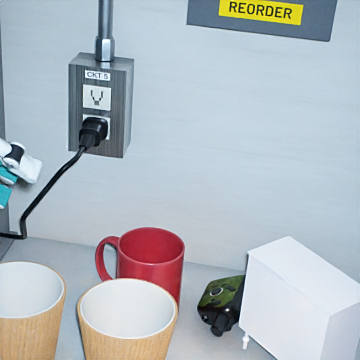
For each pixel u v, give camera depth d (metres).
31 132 1.045
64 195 1.086
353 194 1.002
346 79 0.928
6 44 0.987
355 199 1.005
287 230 1.048
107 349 0.788
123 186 1.061
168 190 1.051
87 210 1.092
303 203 1.022
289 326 0.851
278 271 0.846
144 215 1.078
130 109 0.987
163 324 0.853
